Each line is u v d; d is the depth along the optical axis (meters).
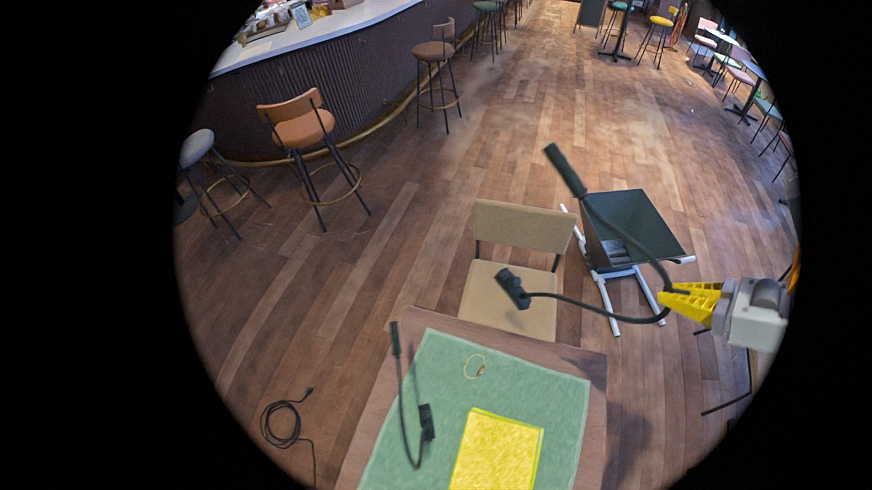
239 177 1.805
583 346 1.529
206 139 1.469
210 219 1.875
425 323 0.846
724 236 2.058
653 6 5.903
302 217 2.054
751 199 2.355
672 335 1.566
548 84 3.585
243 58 1.503
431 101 2.929
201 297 1.585
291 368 1.386
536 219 1.078
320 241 1.921
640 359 1.482
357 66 2.240
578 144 2.739
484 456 0.631
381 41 2.428
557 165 0.307
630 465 1.154
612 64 4.216
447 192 2.261
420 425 0.673
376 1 2.323
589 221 1.619
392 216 2.084
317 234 1.958
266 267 1.769
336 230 1.986
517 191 2.292
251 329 1.498
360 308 1.629
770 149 2.991
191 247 1.829
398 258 1.856
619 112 3.200
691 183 2.445
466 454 0.632
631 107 3.304
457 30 4.202
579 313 1.652
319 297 1.659
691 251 1.958
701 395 1.343
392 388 0.727
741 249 1.979
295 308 1.603
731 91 4.043
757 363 1.016
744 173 2.605
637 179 2.441
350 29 1.799
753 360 1.041
